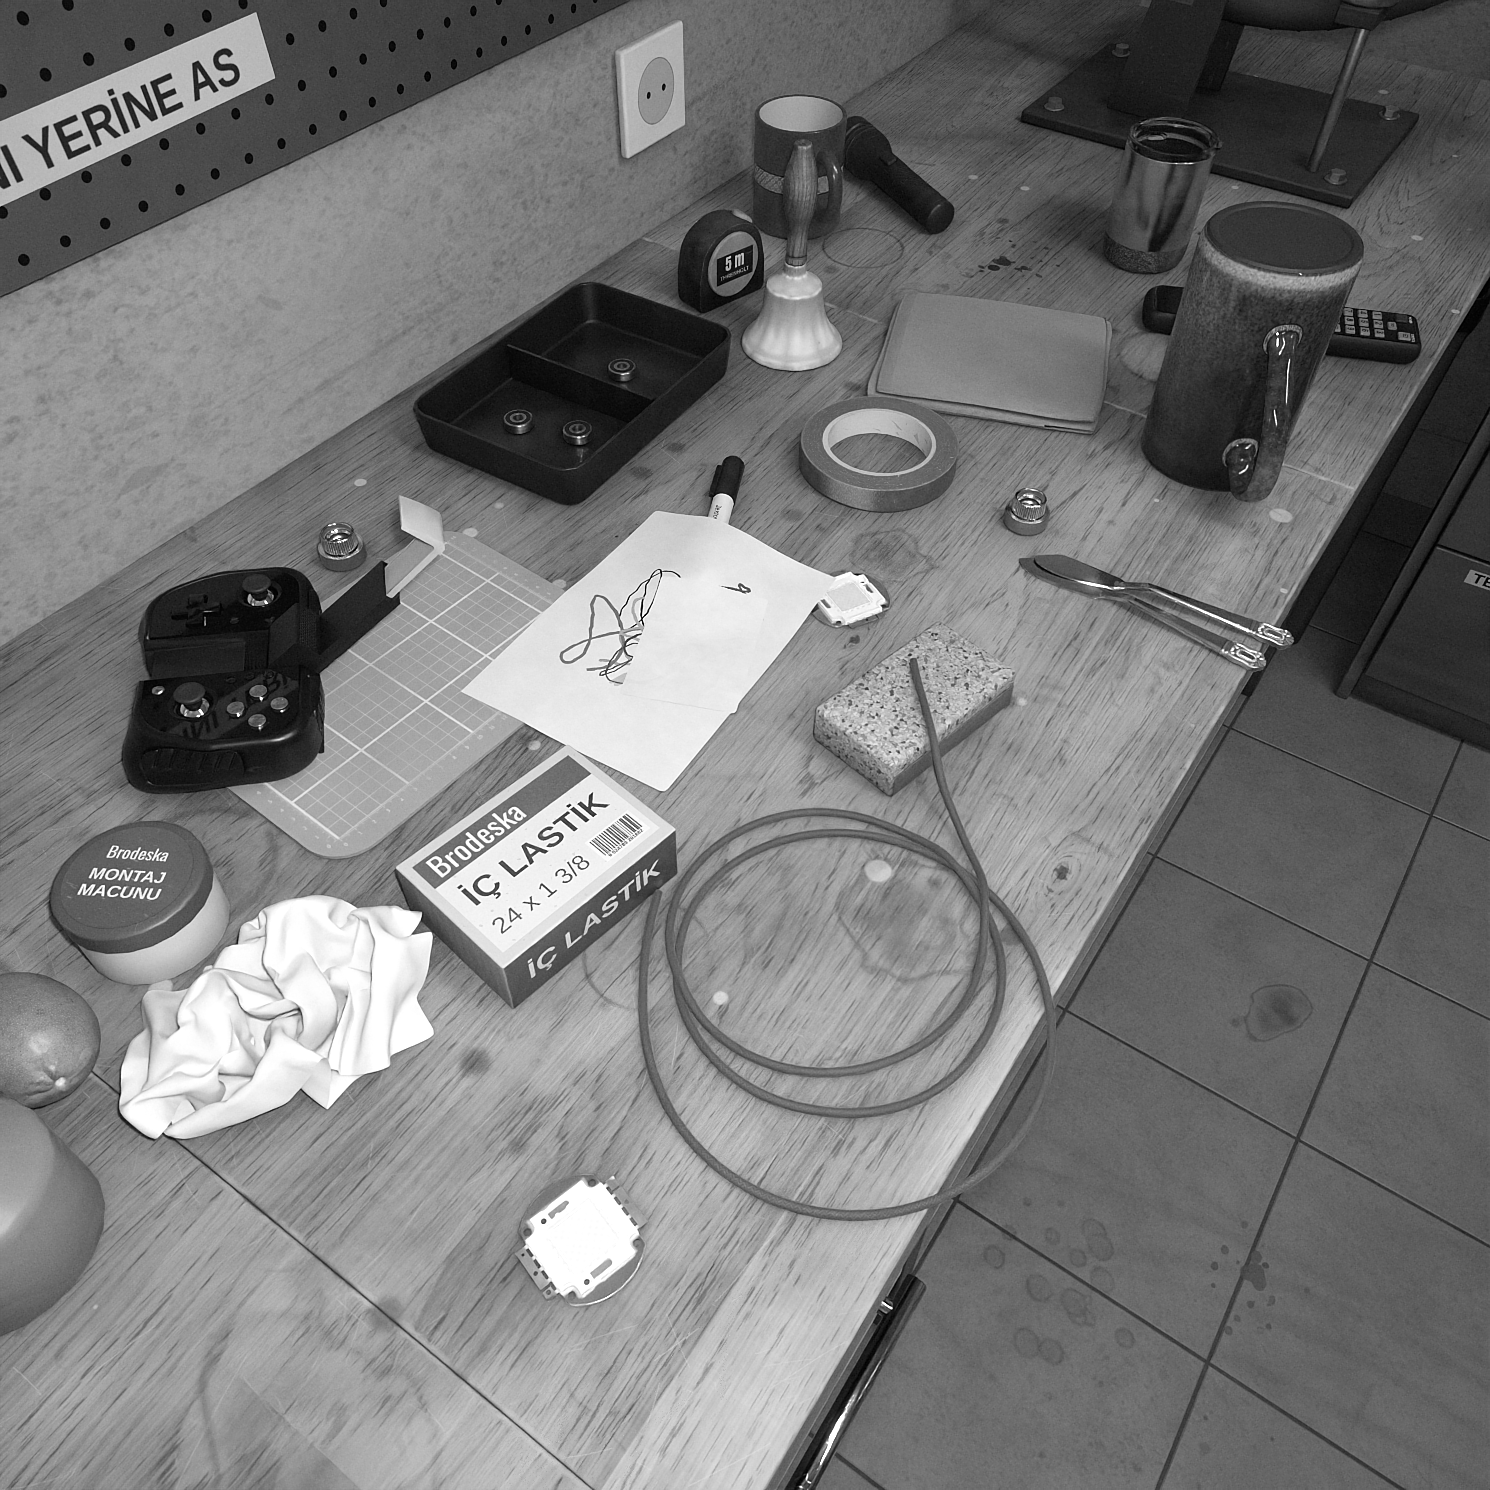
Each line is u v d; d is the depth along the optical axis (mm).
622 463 902
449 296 973
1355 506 1832
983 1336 1348
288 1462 488
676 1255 539
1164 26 1219
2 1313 503
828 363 1002
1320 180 1189
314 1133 574
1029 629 800
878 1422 1293
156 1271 534
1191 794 1848
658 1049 603
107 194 693
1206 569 840
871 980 629
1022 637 795
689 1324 521
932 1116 582
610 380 978
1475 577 1709
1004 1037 609
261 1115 580
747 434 937
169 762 674
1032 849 684
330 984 587
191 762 672
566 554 844
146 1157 566
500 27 871
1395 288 1083
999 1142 1490
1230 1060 1564
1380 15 1099
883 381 966
